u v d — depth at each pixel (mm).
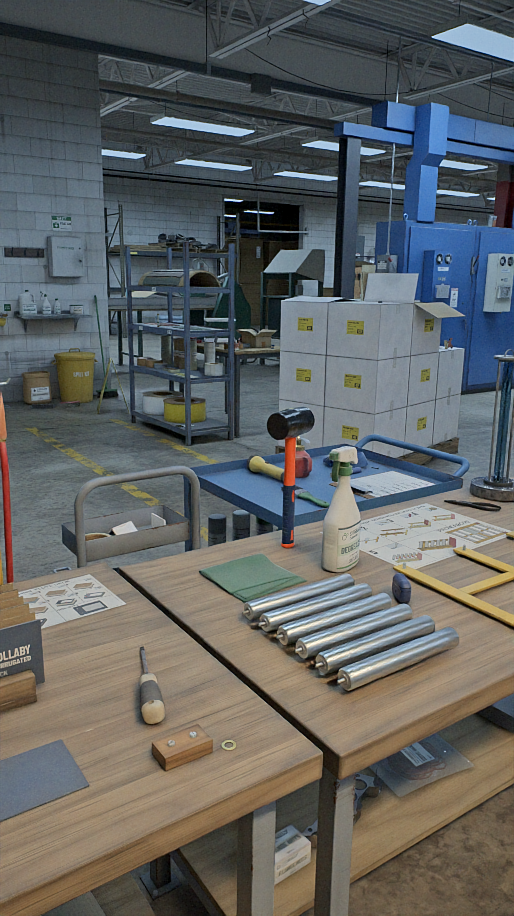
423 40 8073
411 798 1751
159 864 1716
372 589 1383
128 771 879
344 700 1067
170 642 1192
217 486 2244
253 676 1129
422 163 8085
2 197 7904
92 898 1405
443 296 8499
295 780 901
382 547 1682
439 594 1434
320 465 2640
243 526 2459
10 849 757
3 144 7792
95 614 1288
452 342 9045
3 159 7825
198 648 1174
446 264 8434
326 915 1096
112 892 1472
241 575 1500
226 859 1560
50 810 813
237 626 1291
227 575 1495
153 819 801
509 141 9044
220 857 1565
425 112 7942
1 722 972
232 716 992
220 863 1549
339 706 1052
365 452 2751
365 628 1213
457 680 1125
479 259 8994
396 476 2491
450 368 5869
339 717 1026
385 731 995
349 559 1536
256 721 982
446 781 1812
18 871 729
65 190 8276
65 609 1304
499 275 9024
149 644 1185
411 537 1750
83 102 8176
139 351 11467
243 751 919
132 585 1495
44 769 876
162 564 1567
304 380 5484
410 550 1666
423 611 1359
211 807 827
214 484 2259
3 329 8219
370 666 1083
